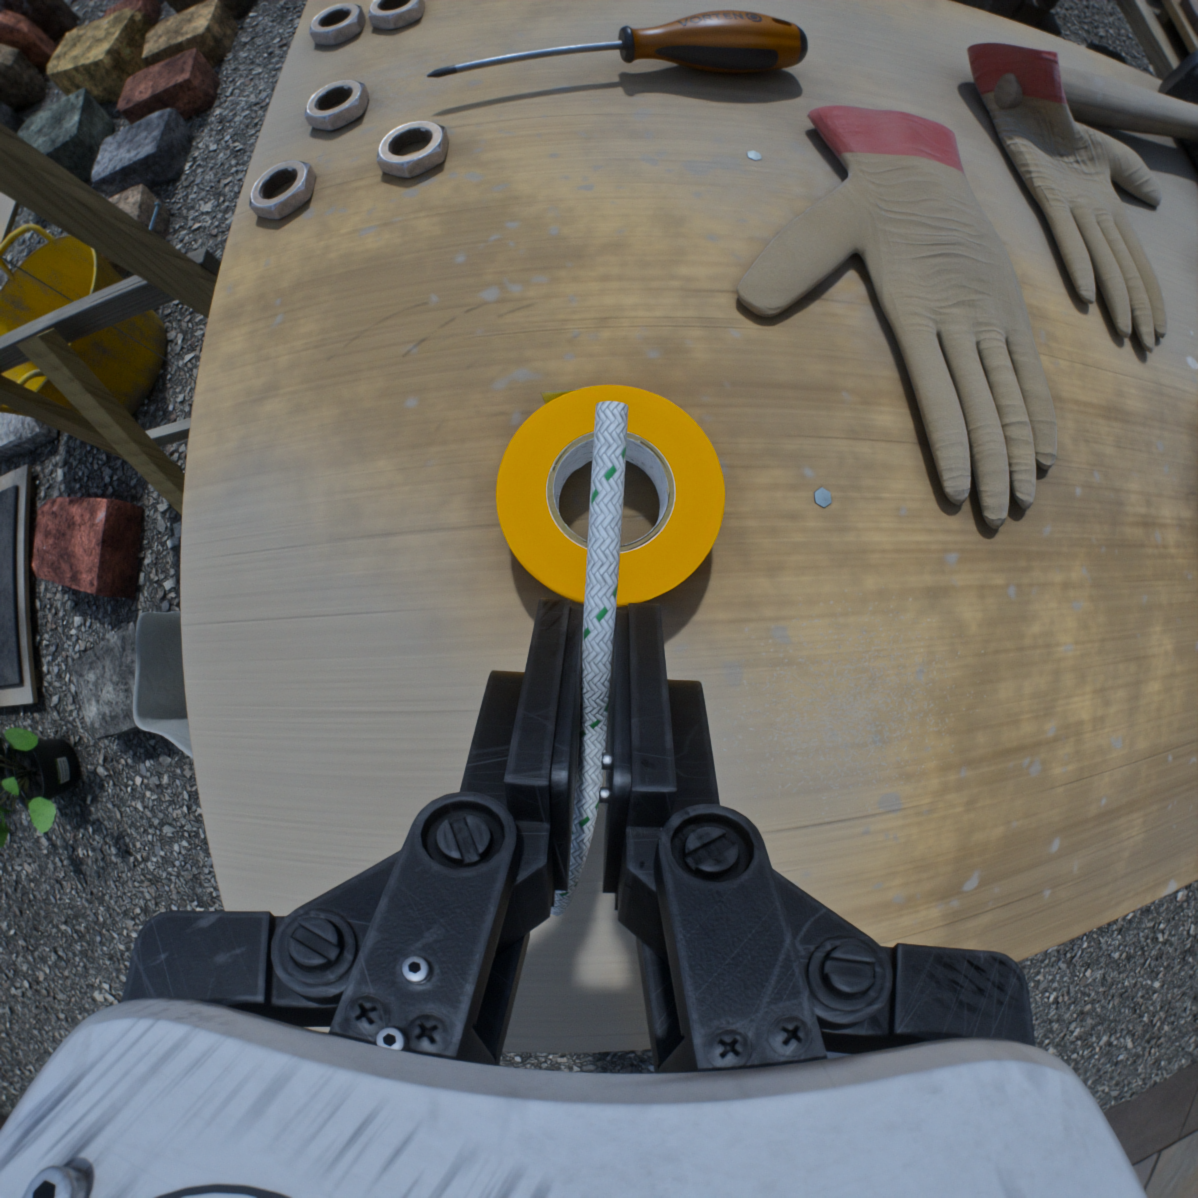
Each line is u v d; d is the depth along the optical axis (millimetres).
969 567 187
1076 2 979
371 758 184
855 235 177
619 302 186
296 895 182
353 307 185
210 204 917
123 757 907
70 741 906
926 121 169
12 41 777
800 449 187
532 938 184
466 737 184
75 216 246
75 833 901
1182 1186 939
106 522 800
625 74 188
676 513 161
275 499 184
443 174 186
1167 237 193
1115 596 189
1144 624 189
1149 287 179
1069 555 188
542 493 161
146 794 908
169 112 811
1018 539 188
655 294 187
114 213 269
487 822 61
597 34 188
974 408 174
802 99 189
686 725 81
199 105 895
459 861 56
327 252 185
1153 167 194
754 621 186
